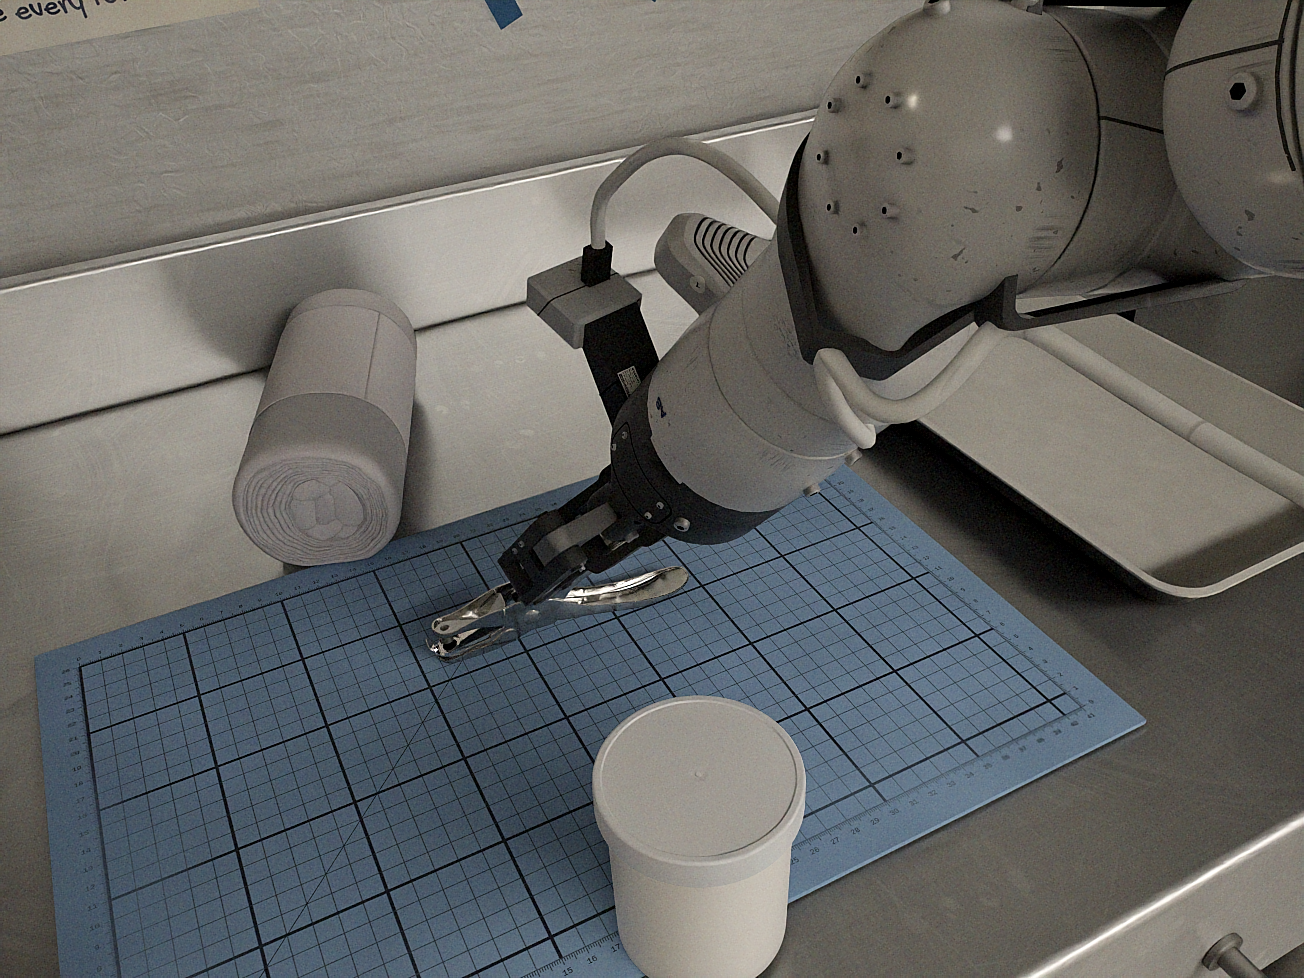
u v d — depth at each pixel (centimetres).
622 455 43.4
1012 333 26.3
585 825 46.7
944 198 24.2
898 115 24.3
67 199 71.0
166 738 51.4
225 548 63.6
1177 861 44.8
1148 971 49.1
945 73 23.7
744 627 56.1
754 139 89.4
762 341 33.7
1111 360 75.5
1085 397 72.6
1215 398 69.6
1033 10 24.7
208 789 48.9
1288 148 18.5
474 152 81.9
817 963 41.8
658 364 41.7
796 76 91.2
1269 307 104.0
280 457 56.7
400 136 78.8
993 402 72.5
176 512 66.6
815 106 93.5
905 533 61.7
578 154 85.8
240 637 56.8
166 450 72.1
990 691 52.0
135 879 45.3
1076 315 26.0
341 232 77.7
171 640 56.8
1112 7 103.0
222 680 54.4
